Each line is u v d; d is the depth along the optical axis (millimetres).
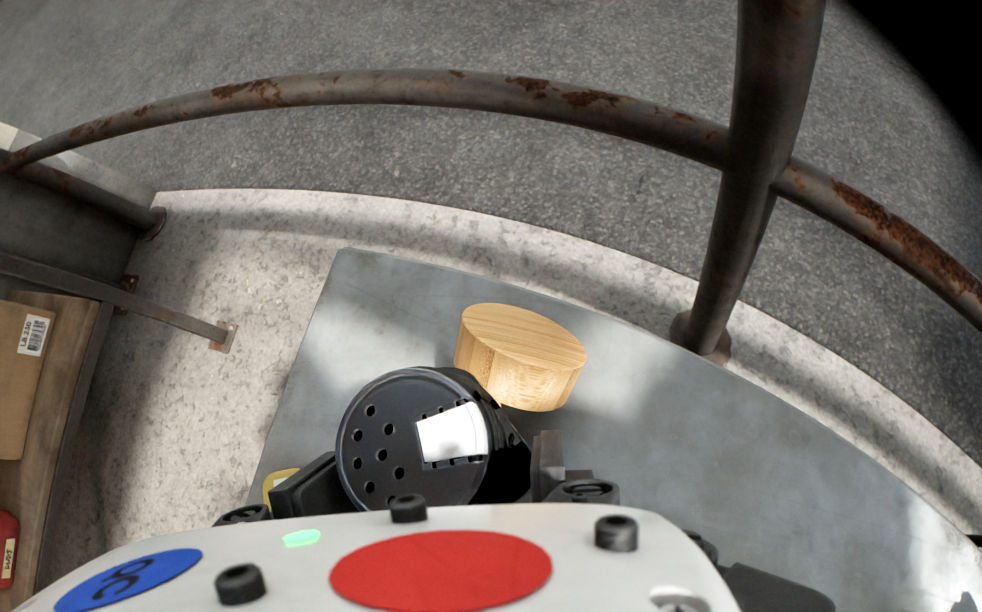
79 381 736
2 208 740
